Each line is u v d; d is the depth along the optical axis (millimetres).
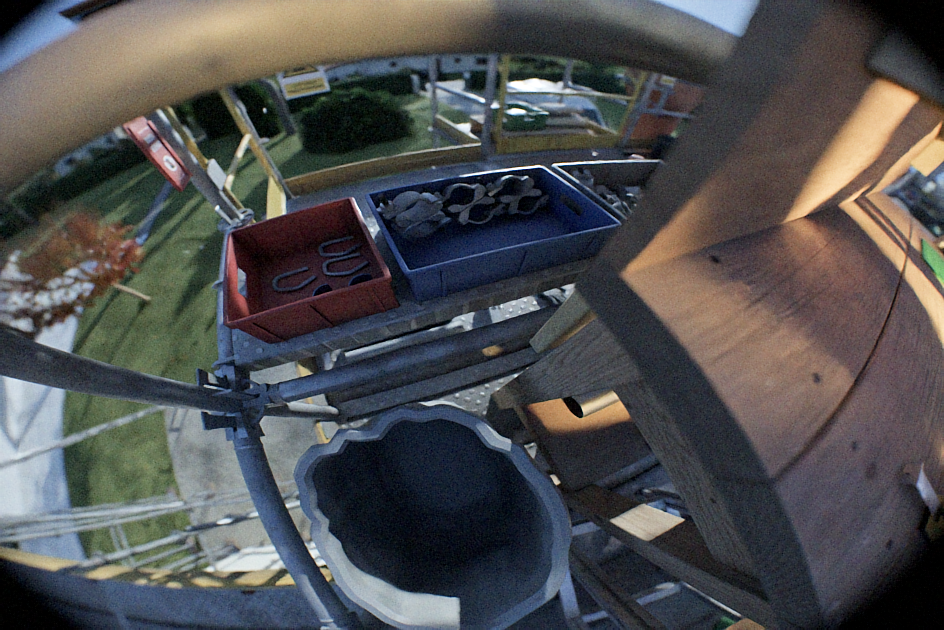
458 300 515
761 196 90
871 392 80
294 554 266
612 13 54
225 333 483
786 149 57
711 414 96
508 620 186
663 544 213
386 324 491
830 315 111
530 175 608
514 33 63
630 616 160
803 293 120
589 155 1849
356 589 221
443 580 319
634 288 120
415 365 467
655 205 89
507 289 531
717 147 56
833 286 125
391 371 458
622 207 566
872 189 242
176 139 415
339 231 588
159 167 348
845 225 181
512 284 536
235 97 819
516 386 534
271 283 533
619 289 129
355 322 489
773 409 84
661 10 52
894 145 80
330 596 230
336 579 226
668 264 129
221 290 540
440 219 539
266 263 565
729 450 87
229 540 2784
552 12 54
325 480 358
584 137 1761
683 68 85
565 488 563
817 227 167
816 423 76
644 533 257
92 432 2004
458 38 63
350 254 564
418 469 740
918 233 235
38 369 117
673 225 89
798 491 60
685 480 187
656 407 209
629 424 606
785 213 135
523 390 500
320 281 535
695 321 110
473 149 1626
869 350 95
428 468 742
